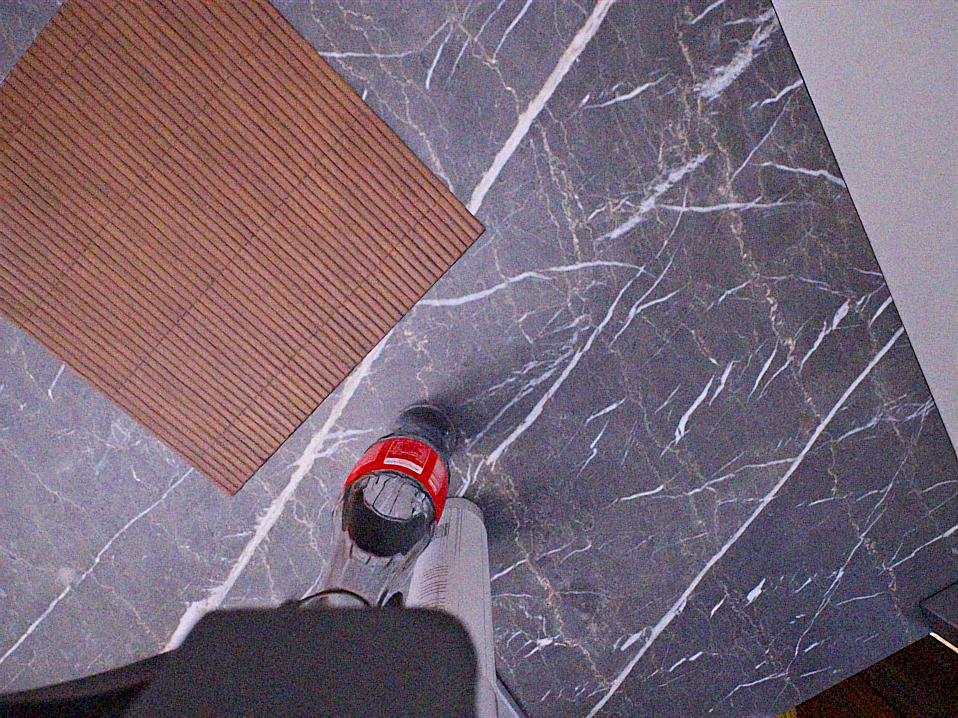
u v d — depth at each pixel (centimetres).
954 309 22.5
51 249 22.4
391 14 21.6
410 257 23.3
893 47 18.7
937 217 20.8
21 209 22.0
